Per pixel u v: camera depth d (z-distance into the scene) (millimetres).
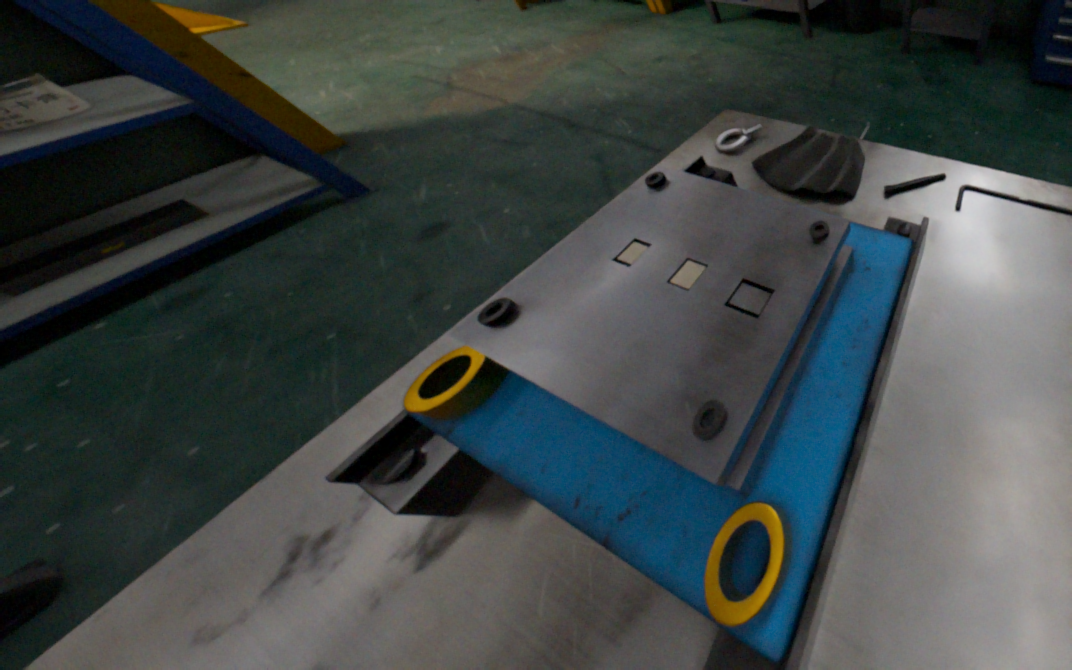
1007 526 222
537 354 185
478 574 204
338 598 197
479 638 188
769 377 178
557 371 179
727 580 158
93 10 744
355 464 200
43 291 791
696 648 186
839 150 477
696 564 167
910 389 279
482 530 218
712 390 173
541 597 198
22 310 758
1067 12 1465
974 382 283
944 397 275
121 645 185
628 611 195
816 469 194
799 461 196
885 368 239
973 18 2086
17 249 873
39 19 859
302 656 183
